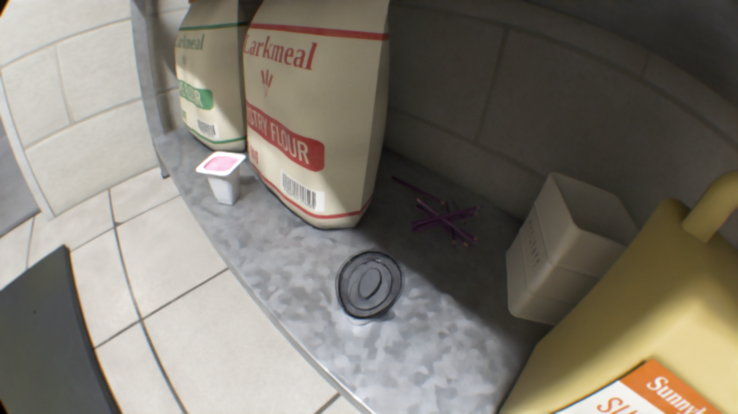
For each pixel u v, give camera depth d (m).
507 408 0.196
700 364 0.062
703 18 0.061
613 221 0.297
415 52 0.487
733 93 0.115
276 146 0.353
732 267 0.070
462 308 0.319
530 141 0.418
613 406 0.106
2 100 0.215
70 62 0.343
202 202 0.408
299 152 0.311
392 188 0.502
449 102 0.490
